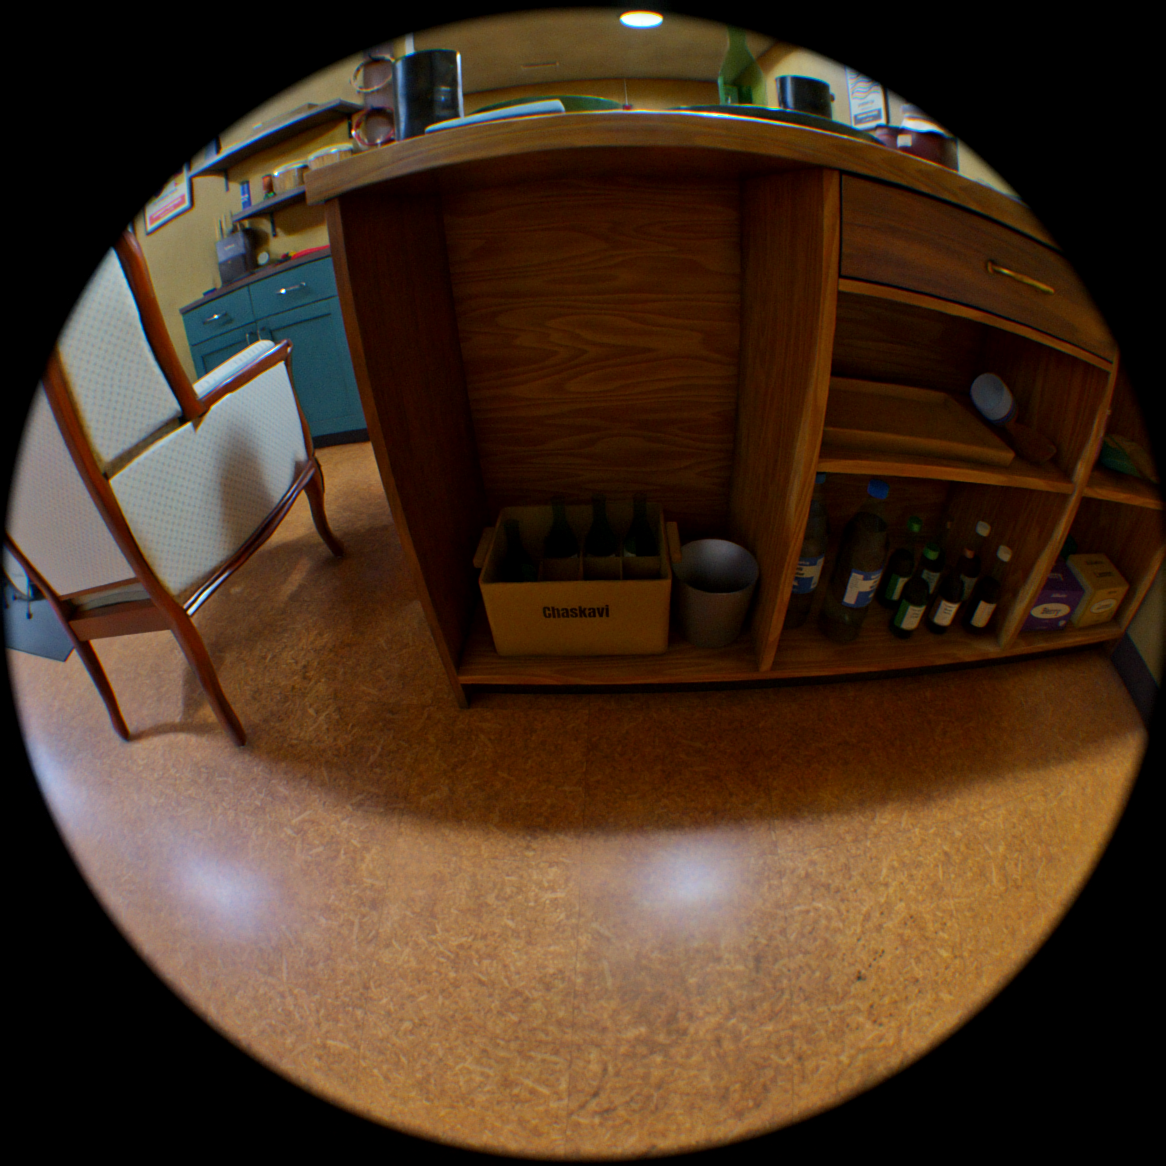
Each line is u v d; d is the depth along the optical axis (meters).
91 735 0.862
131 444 0.562
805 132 0.326
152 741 0.875
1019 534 0.763
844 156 0.336
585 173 0.604
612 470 1.075
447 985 0.561
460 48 2.124
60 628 1.202
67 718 0.893
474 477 1.032
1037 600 0.793
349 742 0.908
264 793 0.807
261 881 0.664
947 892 0.575
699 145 0.356
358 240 0.469
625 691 0.971
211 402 0.715
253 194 1.469
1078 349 0.419
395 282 0.591
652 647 0.898
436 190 0.586
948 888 0.580
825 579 1.034
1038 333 0.427
